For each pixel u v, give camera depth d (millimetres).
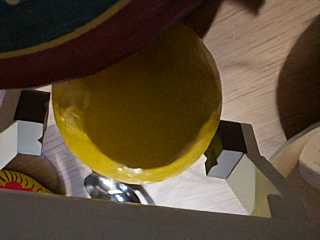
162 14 79
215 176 152
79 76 93
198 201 238
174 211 107
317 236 113
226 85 175
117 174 127
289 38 156
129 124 111
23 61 91
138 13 79
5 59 91
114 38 84
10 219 93
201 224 106
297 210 127
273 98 178
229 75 171
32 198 99
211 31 157
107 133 113
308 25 151
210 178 222
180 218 106
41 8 81
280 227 112
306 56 161
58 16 82
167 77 110
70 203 100
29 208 96
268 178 134
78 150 125
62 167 227
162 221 103
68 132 122
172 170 128
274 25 152
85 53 87
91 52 87
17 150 136
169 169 126
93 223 98
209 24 155
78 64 90
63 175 233
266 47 160
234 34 157
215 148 147
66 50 87
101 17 81
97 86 109
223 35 158
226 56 164
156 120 111
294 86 172
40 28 84
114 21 81
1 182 214
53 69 92
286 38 156
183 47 115
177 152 120
